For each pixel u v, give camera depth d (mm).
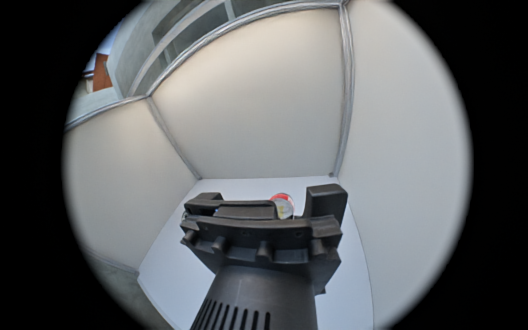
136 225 365
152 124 533
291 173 716
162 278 255
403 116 133
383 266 147
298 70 335
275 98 431
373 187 276
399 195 162
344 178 519
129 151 386
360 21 105
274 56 313
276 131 539
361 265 228
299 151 592
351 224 374
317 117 449
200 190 834
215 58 331
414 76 69
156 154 579
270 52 303
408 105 111
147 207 471
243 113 502
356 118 345
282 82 380
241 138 603
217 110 508
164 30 239
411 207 120
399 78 107
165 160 653
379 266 162
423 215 84
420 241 72
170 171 692
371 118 255
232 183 824
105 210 204
